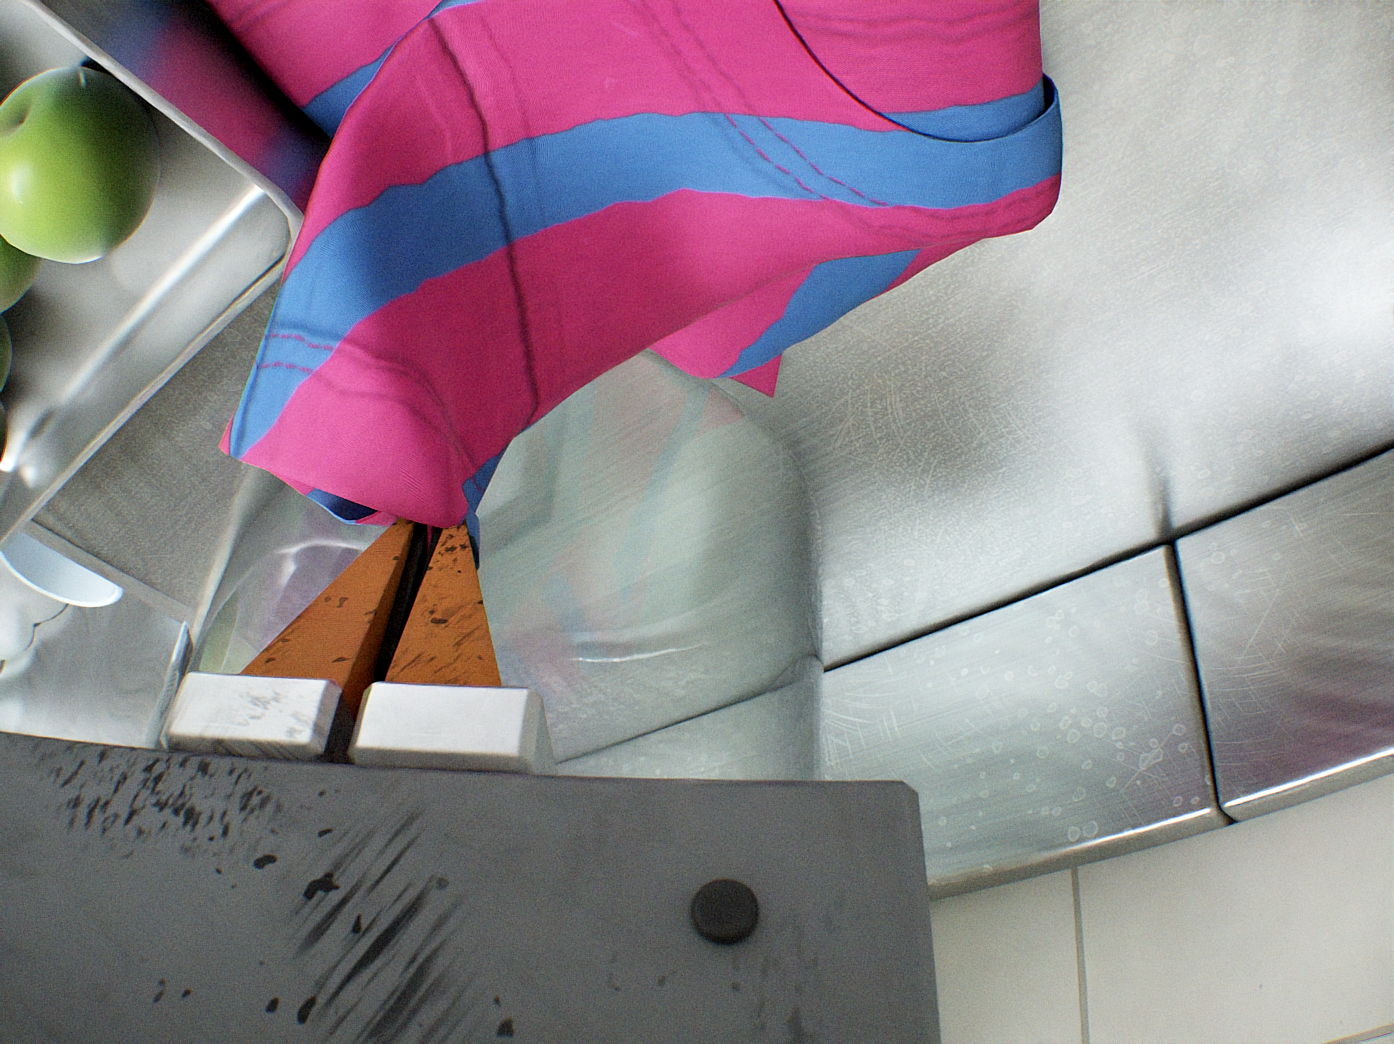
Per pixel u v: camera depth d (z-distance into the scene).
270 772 0.109
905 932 0.097
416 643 0.140
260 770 0.109
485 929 0.097
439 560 0.155
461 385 0.182
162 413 0.293
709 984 0.094
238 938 0.095
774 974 0.094
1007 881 0.309
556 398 0.196
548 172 0.194
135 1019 0.088
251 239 0.221
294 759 0.121
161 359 0.231
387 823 0.105
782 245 0.207
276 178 0.187
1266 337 0.248
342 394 0.163
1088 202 0.222
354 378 0.163
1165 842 0.282
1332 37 0.182
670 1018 0.091
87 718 0.591
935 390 0.271
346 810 0.106
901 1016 0.091
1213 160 0.210
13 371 0.275
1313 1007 0.231
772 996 0.093
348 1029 0.089
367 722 0.123
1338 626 0.263
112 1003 0.089
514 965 0.095
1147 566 0.315
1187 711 0.284
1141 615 0.309
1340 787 0.252
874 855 0.103
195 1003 0.090
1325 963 0.235
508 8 0.174
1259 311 0.241
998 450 0.288
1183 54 0.191
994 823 0.310
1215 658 0.286
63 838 0.102
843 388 0.273
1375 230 0.218
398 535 0.161
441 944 0.096
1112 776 0.291
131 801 0.106
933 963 0.096
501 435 0.186
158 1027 0.088
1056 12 0.187
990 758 0.322
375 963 0.094
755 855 0.103
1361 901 0.236
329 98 0.197
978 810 0.316
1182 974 0.260
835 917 0.098
